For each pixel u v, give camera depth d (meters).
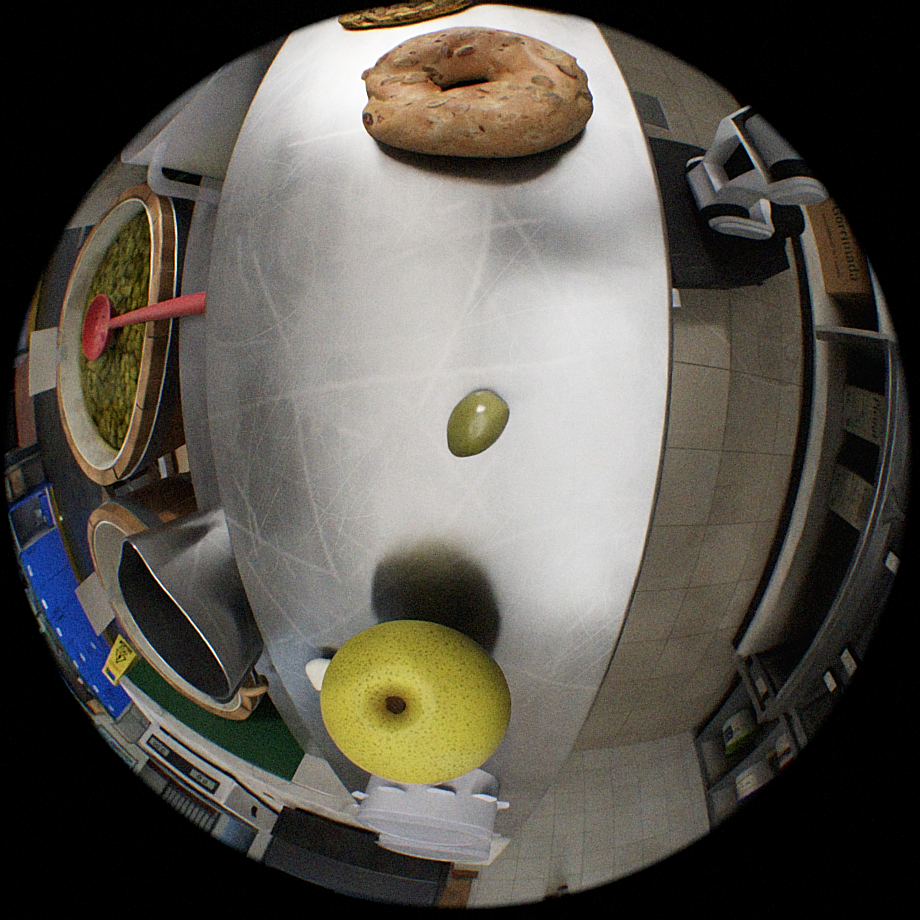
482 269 0.122
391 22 0.074
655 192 0.102
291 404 0.145
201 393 0.262
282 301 0.133
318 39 0.080
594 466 0.135
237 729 0.425
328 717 0.105
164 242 0.223
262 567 0.171
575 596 0.151
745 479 0.976
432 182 0.114
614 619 0.152
